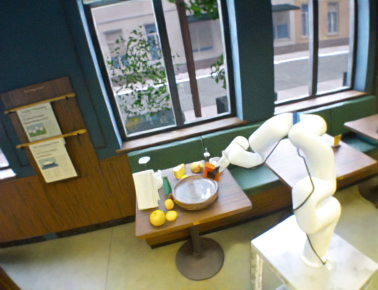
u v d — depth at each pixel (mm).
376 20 1955
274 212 2067
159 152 1942
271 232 1007
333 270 769
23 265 1907
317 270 788
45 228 2133
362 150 1973
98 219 2209
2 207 1950
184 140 1989
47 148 1740
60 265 1885
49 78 1628
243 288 1481
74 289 1645
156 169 1972
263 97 2044
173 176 1644
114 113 1983
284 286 1302
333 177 674
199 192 1349
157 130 2125
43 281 1731
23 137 1738
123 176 2074
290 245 922
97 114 1810
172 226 1195
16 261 1956
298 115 801
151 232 1179
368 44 2044
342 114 2171
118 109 1977
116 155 1982
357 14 2050
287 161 1569
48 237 2186
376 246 1498
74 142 1844
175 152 1966
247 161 991
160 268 1748
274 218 2024
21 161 1826
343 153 1521
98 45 1744
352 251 818
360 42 2130
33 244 2165
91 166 1958
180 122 2139
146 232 1184
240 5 1693
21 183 1899
